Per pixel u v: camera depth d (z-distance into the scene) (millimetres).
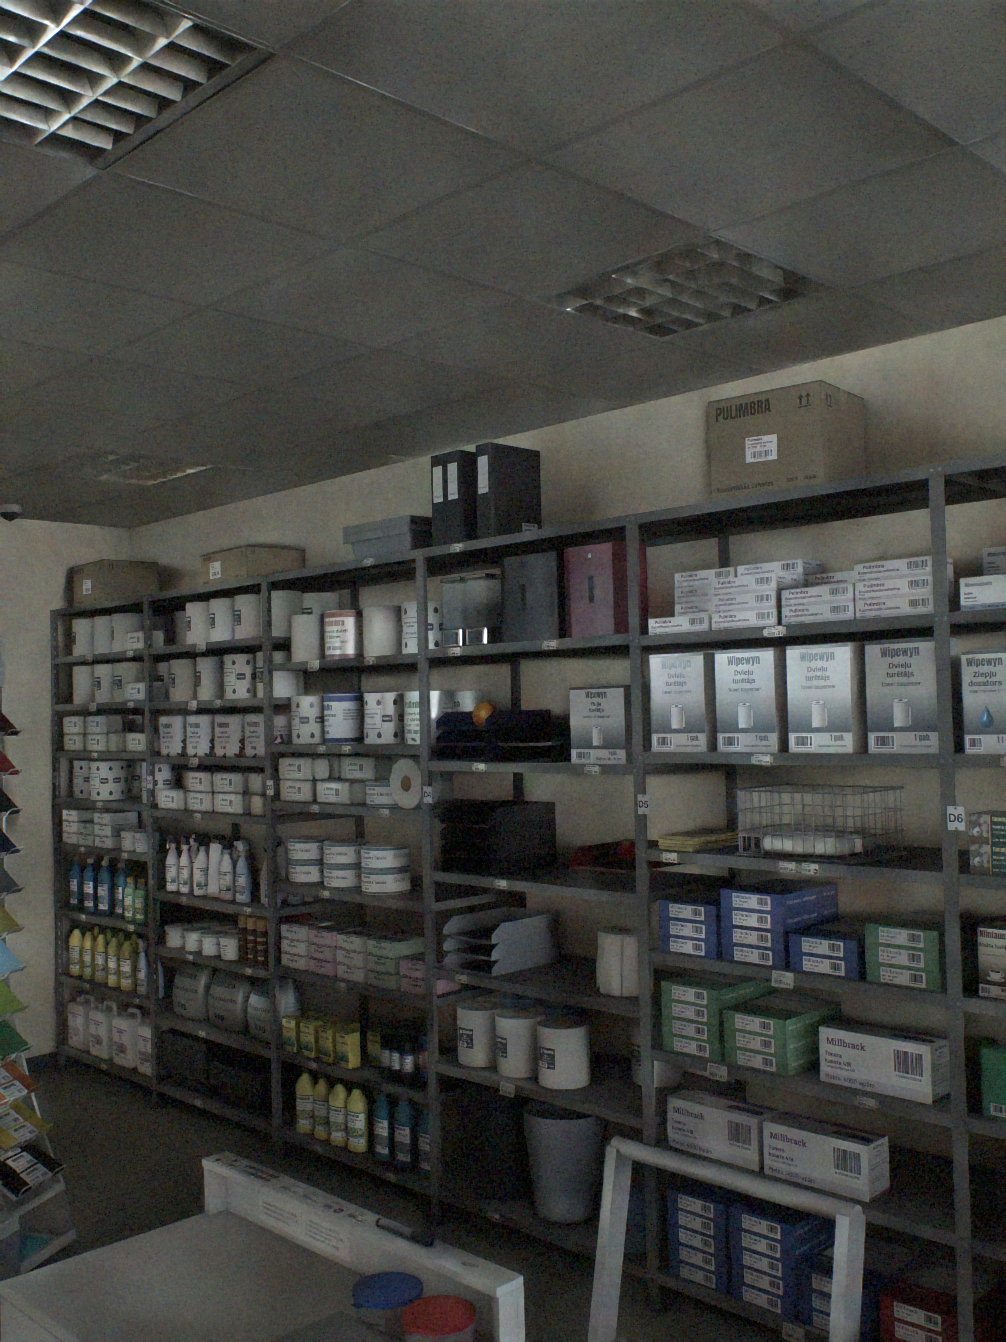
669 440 4428
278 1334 2128
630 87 2210
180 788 6197
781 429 3595
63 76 2153
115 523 6982
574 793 4741
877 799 3855
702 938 3739
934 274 3227
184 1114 5858
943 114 2340
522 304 3386
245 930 5508
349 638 5063
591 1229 4162
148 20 1987
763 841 3637
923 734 3251
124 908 6265
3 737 4532
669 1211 3824
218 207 2682
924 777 3747
